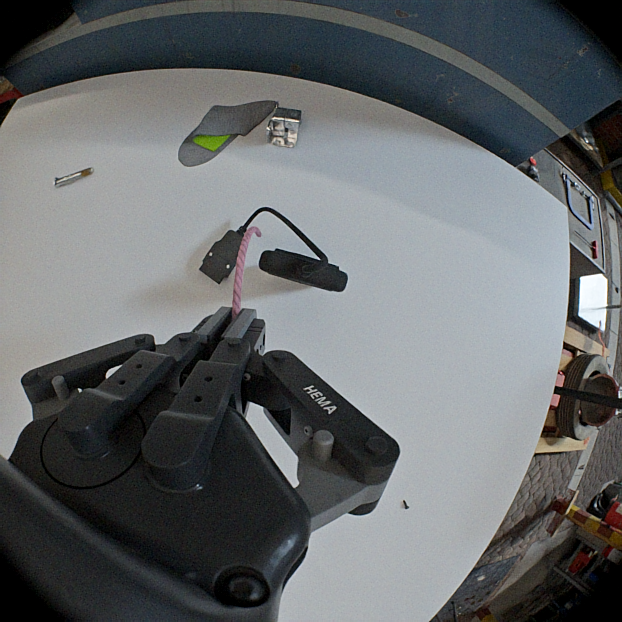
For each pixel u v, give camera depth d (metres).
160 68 0.382
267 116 0.369
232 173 0.361
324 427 0.066
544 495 1.350
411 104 0.409
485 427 0.387
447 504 0.376
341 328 0.368
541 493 1.346
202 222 0.354
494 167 0.409
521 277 0.404
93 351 0.083
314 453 0.063
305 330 0.363
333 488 0.056
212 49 0.340
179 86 0.356
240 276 0.137
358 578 0.355
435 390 0.379
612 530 0.670
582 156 1.545
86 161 0.335
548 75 0.201
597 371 1.205
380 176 0.382
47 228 0.324
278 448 0.354
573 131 1.329
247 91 0.368
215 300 0.353
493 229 0.401
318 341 0.364
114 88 0.341
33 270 0.318
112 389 0.060
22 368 0.308
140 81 0.348
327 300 0.367
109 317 0.335
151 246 0.346
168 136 0.352
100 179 0.338
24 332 0.312
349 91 0.385
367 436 0.064
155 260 0.346
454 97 0.350
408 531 0.368
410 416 0.373
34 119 0.314
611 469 1.498
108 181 0.340
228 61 0.375
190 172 0.355
